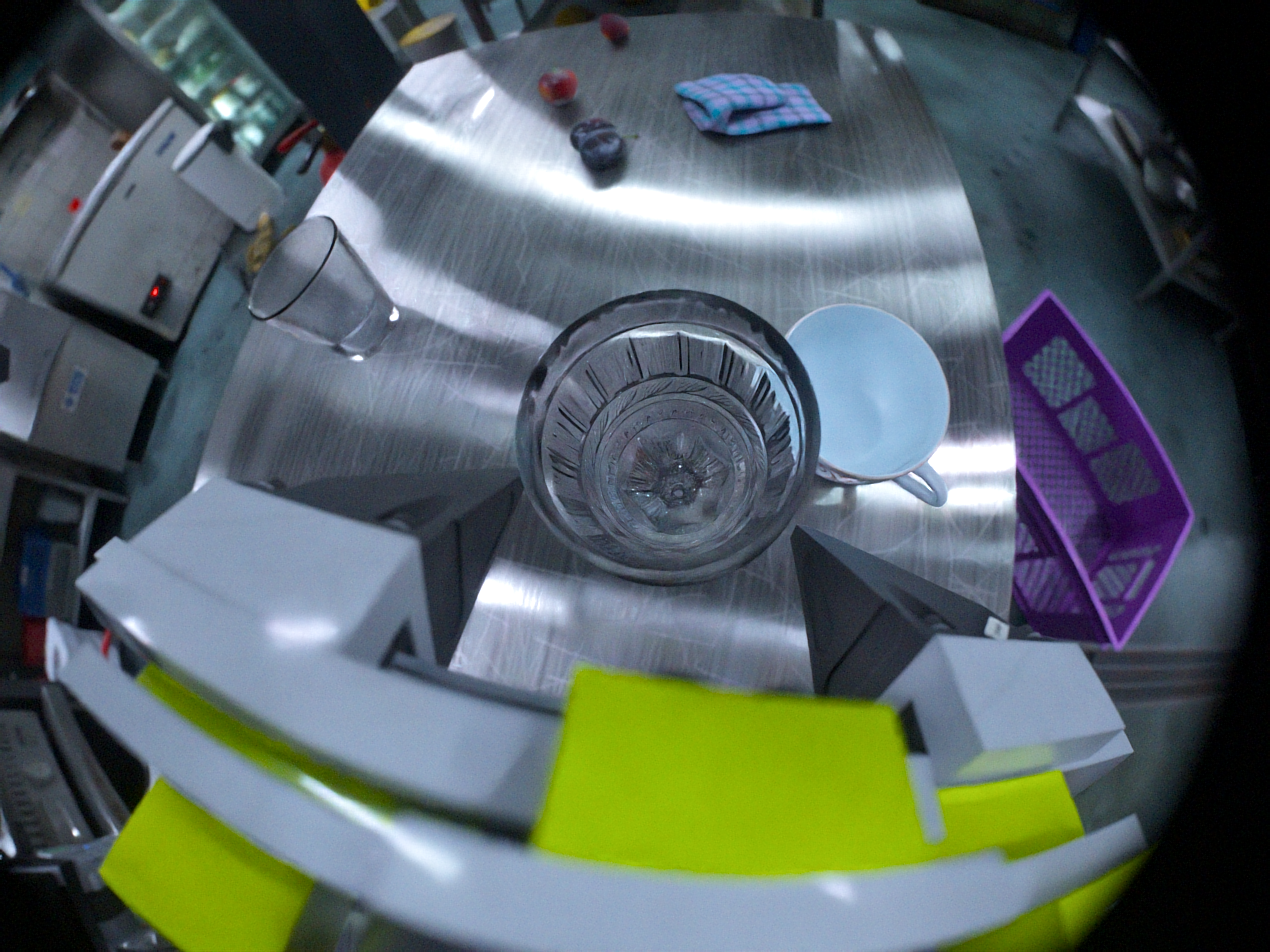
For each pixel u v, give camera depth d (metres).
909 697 0.052
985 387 0.196
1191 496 0.482
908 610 0.062
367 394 0.313
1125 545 0.520
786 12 0.472
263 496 0.060
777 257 0.253
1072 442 0.653
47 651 1.094
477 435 0.276
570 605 0.234
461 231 0.333
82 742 0.414
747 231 0.263
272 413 0.344
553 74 0.318
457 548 0.077
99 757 0.579
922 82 1.026
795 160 0.269
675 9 0.540
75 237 1.065
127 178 1.209
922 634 0.053
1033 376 0.739
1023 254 0.800
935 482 0.157
